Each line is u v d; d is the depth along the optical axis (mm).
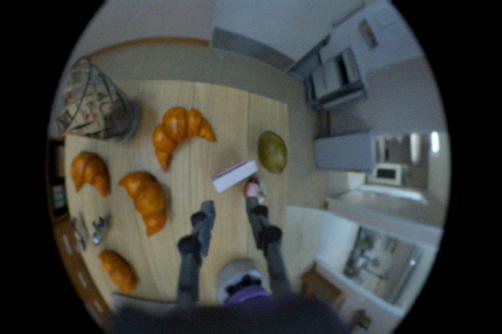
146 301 159
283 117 313
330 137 1320
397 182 1947
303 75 1519
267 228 67
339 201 1627
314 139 1634
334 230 2168
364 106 1110
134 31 457
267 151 229
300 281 1793
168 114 159
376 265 2190
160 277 192
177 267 212
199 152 230
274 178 308
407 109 521
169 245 207
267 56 1078
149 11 364
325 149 1428
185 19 585
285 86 1369
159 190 175
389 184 2229
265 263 315
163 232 202
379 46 603
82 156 87
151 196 155
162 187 201
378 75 790
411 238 429
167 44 764
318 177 1716
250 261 277
